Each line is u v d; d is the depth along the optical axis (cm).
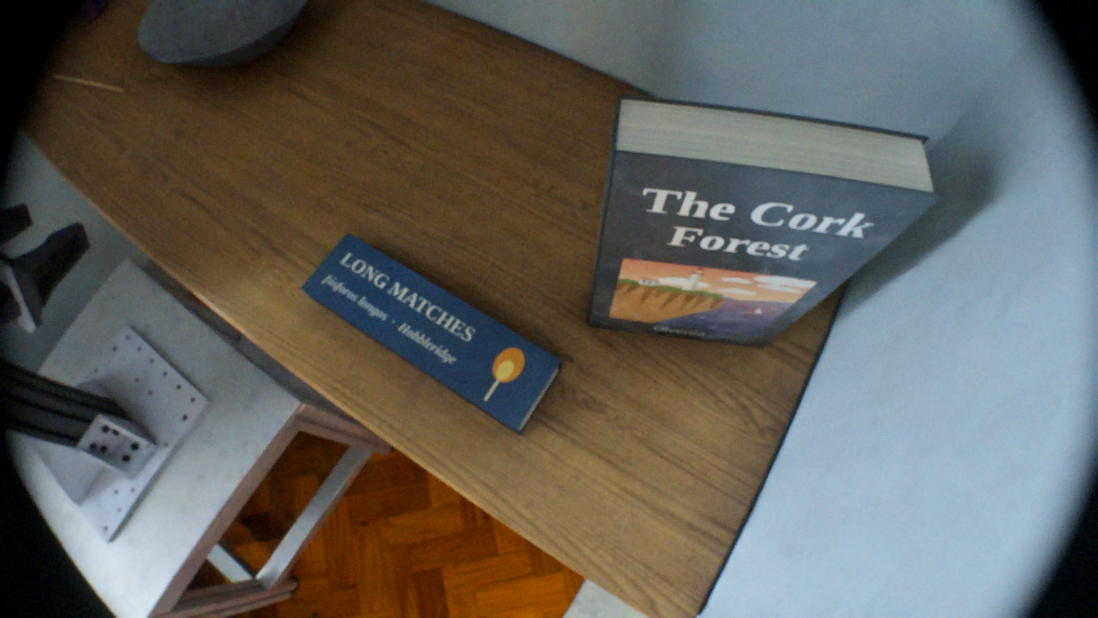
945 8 28.5
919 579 15.4
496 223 44.0
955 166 30.9
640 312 35.7
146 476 61.7
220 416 66.0
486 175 46.0
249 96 50.8
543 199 44.9
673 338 39.7
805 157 20.2
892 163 20.1
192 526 60.2
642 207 23.4
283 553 88.9
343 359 39.3
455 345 36.8
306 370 39.0
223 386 67.7
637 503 35.0
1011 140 24.3
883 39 32.9
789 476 32.1
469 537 102.7
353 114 49.2
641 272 29.8
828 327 40.1
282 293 41.6
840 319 39.4
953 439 17.9
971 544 13.9
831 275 26.8
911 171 19.9
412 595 98.3
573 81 50.5
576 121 48.4
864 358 30.7
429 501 105.6
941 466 17.7
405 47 52.9
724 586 31.7
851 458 25.3
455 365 36.2
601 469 35.9
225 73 52.4
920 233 31.8
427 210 44.6
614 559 33.6
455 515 104.5
